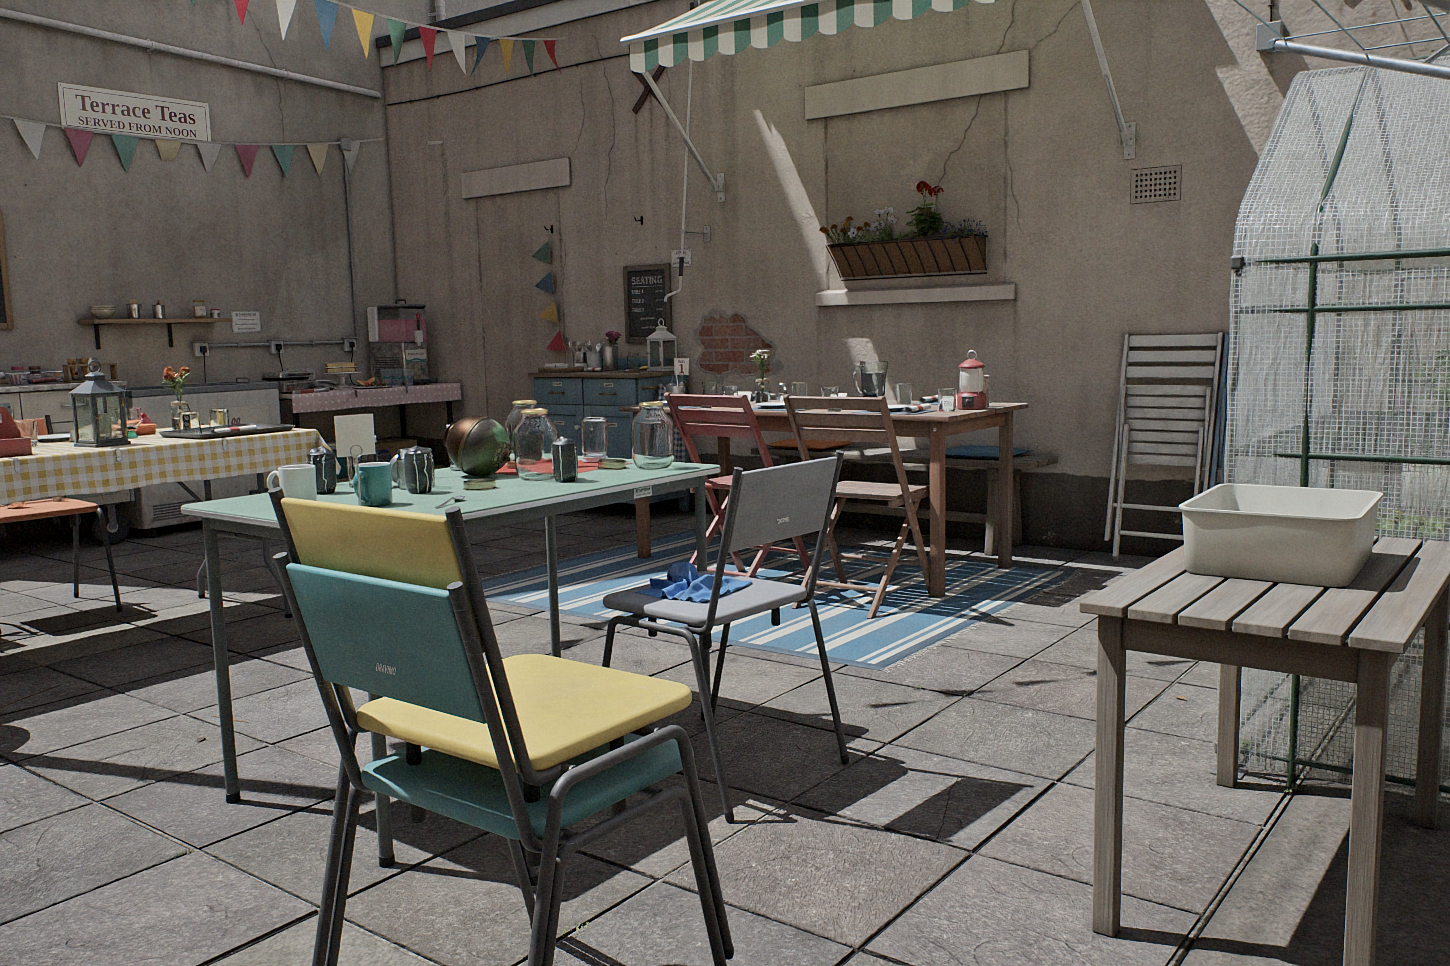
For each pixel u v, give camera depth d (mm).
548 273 7564
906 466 6201
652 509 7253
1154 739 3106
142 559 6020
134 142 6983
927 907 2246
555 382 7059
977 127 5730
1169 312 5290
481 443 3064
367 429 2467
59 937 2215
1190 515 2223
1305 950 2061
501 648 4157
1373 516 2291
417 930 2208
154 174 7119
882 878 2368
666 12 6784
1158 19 5164
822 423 4536
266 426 4799
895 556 4566
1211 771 2866
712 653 4027
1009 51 5587
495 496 2754
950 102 5799
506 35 7552
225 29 7417
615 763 1639
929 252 5866
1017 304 5719
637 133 7025
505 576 5356
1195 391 5171
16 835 2680
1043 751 3040
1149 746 3056
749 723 3309
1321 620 1886
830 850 2500
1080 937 2124
